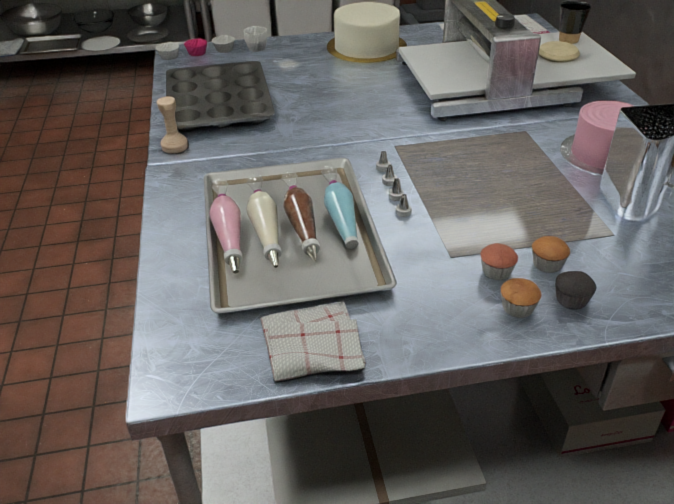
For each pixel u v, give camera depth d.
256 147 1.617
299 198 1.332
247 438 1.770
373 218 1.379
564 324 1.130
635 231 1.330
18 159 3.359
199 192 1.466
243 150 1.606
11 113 3.756
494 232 1.332
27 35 3.986
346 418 1.776
